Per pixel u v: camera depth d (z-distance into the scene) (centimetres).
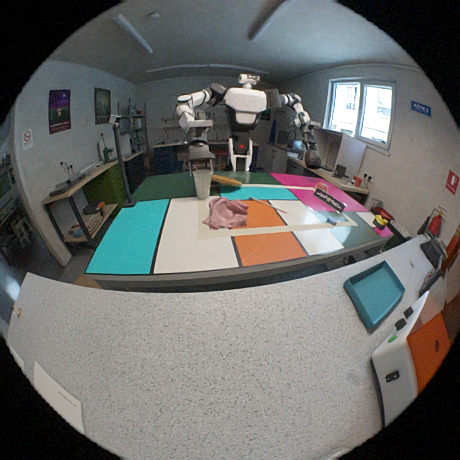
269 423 6.6
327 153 157.3
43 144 49.1
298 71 149.5
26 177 37.8
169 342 14.9
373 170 105.0
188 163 56.9
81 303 15.4
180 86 234.9
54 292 14.2
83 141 117.3
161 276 31.8
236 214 51.8
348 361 11.4
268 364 13.4
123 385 8.3
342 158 113.2
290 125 251.1
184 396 9.5
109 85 118.9
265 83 250.4
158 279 32.3
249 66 170.5
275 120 301.4
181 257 36.2
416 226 60.1
